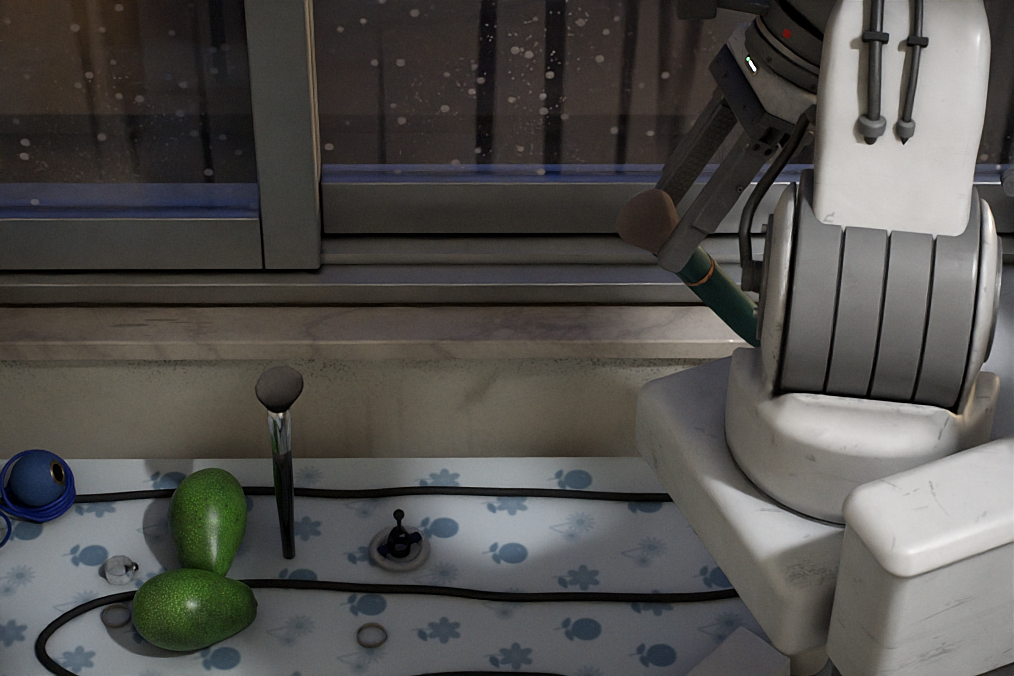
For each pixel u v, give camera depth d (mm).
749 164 1462
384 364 1785
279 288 1770
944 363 1102
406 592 1691
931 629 1094
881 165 1095
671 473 1229
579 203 1794
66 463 1756
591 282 1777
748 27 1452
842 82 1091
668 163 1523
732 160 1463
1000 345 1268
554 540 1734
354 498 1761
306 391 1802
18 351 1749
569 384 1804
